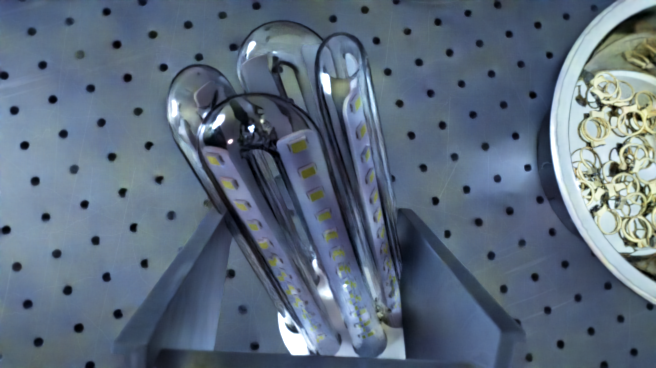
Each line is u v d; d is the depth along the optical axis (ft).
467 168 0.989
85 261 0.886
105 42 0.940
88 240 0.891
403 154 0.978
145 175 0.917
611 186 0.995
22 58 0.919
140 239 0.901
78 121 0.916
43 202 0.891
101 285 0.884
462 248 0.967
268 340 0.904
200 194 0.924
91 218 0.896
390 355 0.463
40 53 0.924
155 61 0.946
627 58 1.009
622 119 1.040
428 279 0.341
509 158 1.002
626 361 0.975
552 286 0.978
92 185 0.904
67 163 0.904
